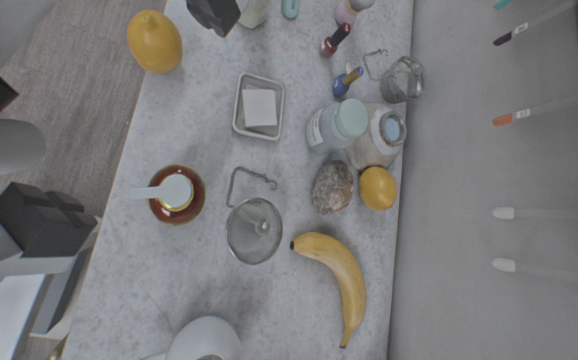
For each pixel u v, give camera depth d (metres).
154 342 0.335
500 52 0.414
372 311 0.471
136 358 0.326
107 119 1.018
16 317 0.392
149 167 0.358
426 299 0.436
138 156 0.354
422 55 0.571
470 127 0.432
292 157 0.446
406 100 0.506
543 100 0.346
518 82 0.380
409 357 0.440
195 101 0.394
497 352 0.332
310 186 0.453
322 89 0.488
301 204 0.442
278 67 0.457
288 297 0.413
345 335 0.422
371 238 0.490
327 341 0.430
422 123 0.529
